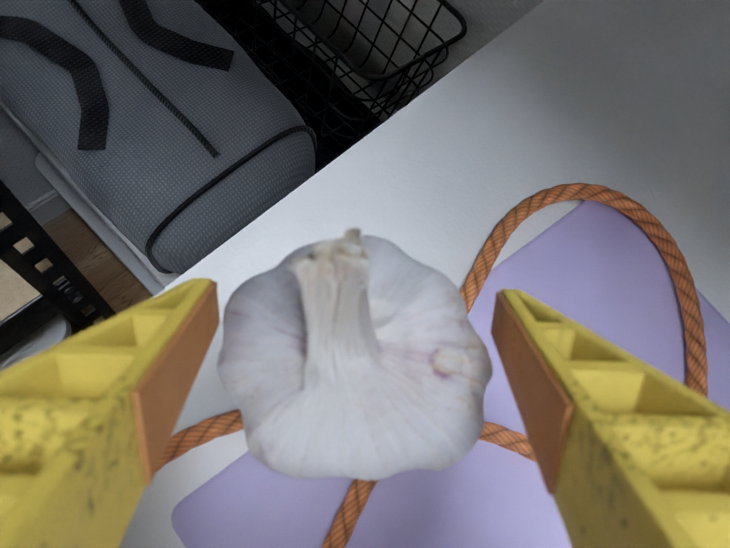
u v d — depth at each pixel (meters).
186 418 0.201
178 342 0.097
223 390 0.206
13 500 0.059
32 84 0.493
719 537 0.063
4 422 0.074
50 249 0.435
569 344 0.107
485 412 0.218
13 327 0.484
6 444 0.076
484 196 0.254
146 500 0.190
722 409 0.081
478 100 0.272
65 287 0.491
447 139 0.261
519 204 0.248
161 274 0.619
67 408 0.074
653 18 0.312
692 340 0.237
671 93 0.295
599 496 0.073
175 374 0.096
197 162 0.468
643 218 0.254
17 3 0.500
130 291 1.047
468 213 0.249
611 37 0.302
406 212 0.244
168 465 0.194
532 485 0.211
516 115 0.273
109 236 0.851
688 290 0.244
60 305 0.507
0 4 0.498
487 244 0.238
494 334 0.125
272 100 0.504
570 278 0.245
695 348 0.235
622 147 0.277
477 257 0.237
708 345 0.244
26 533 0.055
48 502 0.059
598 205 0.261
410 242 0.240
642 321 0.243
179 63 0.504
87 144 0.469
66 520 0.063
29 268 0.433
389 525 0.198
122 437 0.078
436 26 0.653
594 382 0.092
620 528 0.067
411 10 0.625
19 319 0.482
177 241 0.469
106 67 0.498
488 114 0.270
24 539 0.055
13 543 0.053
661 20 0.313
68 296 0.505
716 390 0.237
